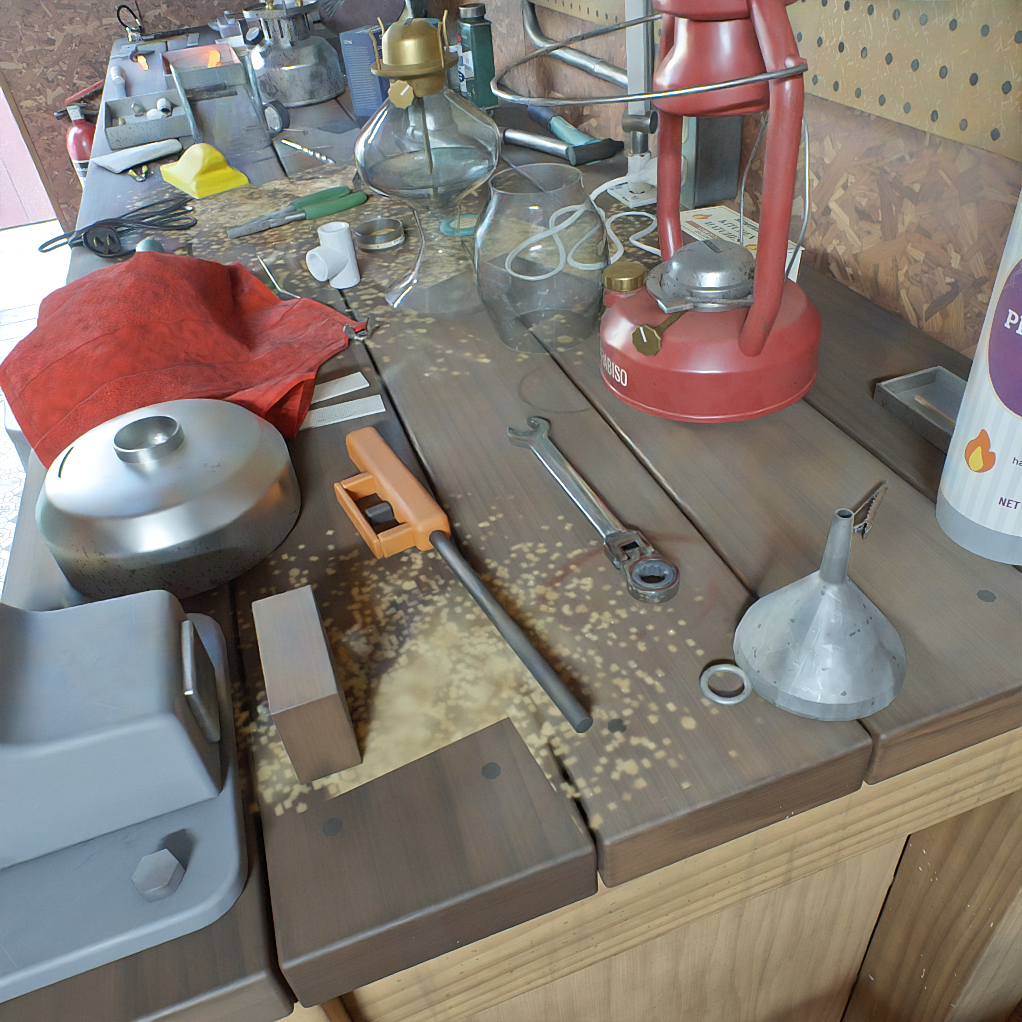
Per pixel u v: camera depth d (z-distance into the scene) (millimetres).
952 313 604
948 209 582
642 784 355
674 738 372
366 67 1237
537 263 794
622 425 568
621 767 362
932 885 660
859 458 516
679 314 545
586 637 422
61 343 589
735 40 457
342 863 340
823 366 603
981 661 389
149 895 316
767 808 364
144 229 974
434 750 378
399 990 413
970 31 497
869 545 456
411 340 694
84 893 325
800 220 741
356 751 369
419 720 391
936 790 487
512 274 770
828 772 363
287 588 471
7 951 310
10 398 588
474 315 720
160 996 306
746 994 760
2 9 2110
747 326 513
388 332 710
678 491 507
